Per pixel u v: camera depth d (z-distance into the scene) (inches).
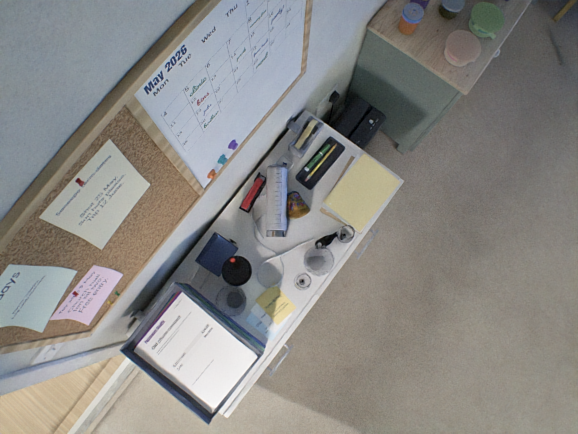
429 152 89.50
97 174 25.12
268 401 79.95
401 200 87.49
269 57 36.52
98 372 80.75
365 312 83.19
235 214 57.24
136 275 42.87
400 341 82.11
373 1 55.52
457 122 90.84
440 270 84.76
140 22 20.56
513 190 87.97
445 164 89.00
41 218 22.85
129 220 33.54
